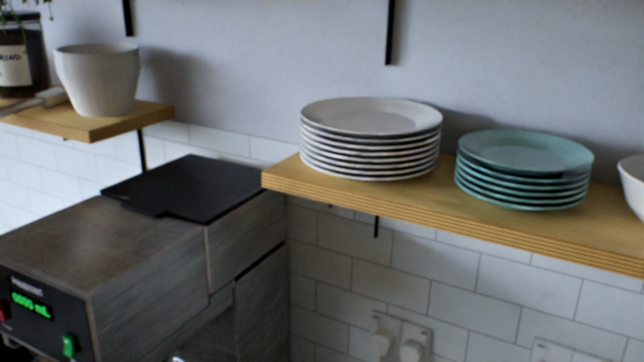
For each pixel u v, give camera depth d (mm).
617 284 761
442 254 883
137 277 674
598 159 727
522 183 619
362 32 834
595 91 703
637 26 657
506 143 717
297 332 1108
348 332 1039
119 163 1212
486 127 788
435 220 643
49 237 733
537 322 840
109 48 1052
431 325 939
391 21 797
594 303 786
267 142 985
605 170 728
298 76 917
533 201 604
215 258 814
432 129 724
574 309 804
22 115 991
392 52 821
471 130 800
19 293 683
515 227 601
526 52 728
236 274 874
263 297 968
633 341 776
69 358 675
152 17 1034
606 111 704
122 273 654
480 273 860
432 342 950
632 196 588
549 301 819
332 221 971
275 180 743
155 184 899
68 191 1344
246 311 925
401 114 795
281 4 888
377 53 833
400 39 808
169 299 738
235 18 941
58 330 665
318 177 731
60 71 948
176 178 926
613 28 670
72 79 946
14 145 1396
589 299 788
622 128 701
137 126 1003
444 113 812
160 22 1028
